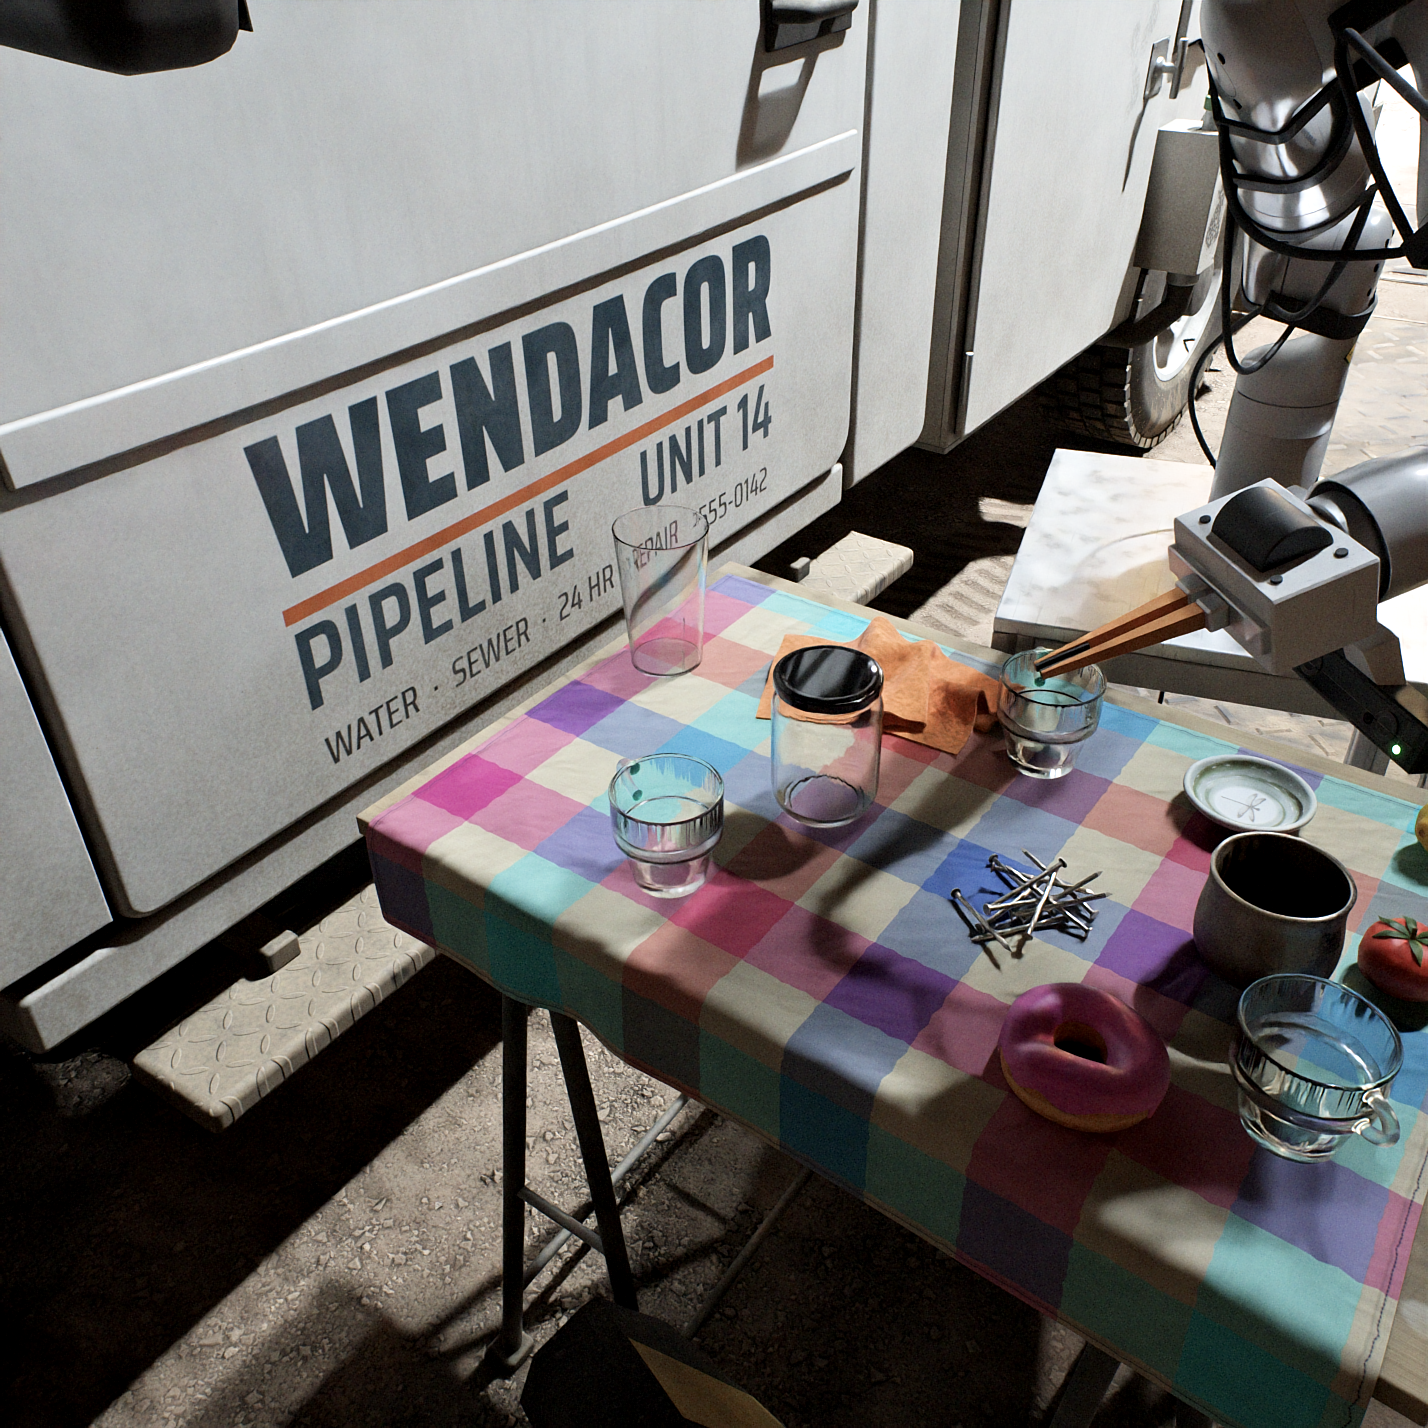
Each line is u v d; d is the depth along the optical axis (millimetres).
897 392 2231
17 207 1010
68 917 1240
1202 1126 842
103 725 1196
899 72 1921
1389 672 808
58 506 1100
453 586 1495
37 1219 1727
